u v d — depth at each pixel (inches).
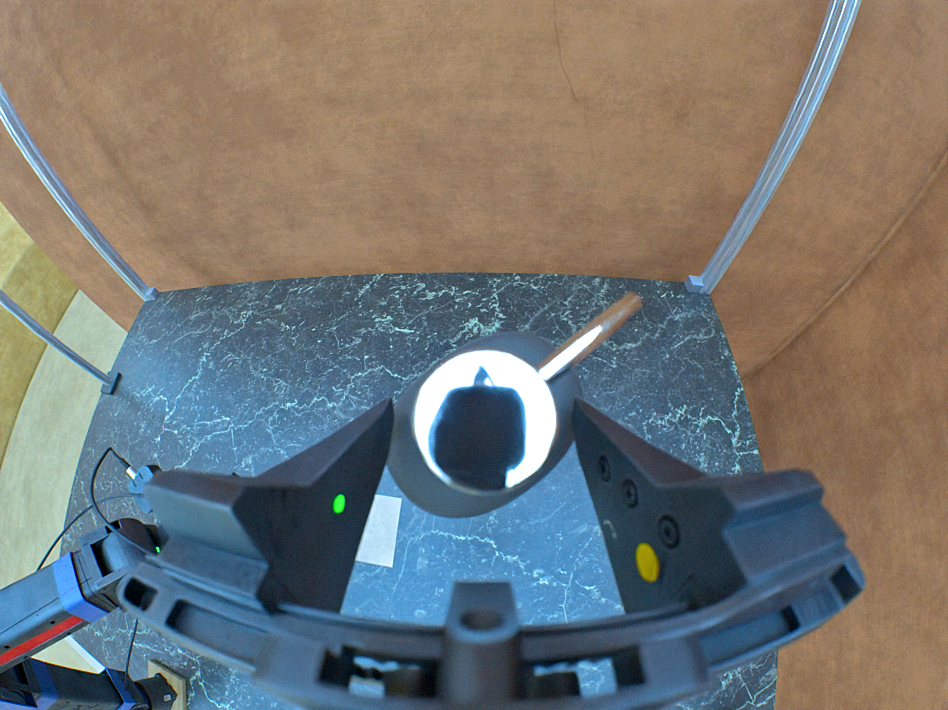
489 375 2.69
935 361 14.03
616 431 3.76
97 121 14.36
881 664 9.85
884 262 20.08
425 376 5.27
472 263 31.78
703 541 1.99
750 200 17.53
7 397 50.31
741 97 14.82
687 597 2.02
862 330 24.15
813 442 31.25
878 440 20.75
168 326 25.56
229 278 34.19
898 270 18.26
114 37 9.22
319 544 2.85
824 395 30.19
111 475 17.89
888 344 20.31
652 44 13.65
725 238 20.89
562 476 18.64
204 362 23.29
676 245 27.30
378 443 4.27
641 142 19.68
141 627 12.23
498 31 14.44
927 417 14.57
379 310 25.09
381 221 27.73
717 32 11.72
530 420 2.61
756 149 17.68
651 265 29.85
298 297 26.20
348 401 21.40
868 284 22.82
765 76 12.92
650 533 2.74
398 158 22.47
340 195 25.28
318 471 2.99
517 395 2.65
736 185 20.78
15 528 34.99
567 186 23.79
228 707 10.59
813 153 16.09
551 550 16.56
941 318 13.21
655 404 20.59
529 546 16.73
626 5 11.94
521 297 25.28
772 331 36.33
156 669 10.53
